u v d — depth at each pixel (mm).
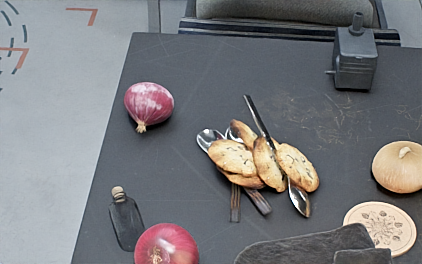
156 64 1300
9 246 1966
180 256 883
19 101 2452
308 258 950
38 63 2622
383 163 1040
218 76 1275
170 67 1293
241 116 1192
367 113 1205
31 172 2190
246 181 1035
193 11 2573
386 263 919
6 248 1960
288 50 1342
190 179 1078
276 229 1006
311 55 1331
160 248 880
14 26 2810
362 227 976
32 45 2710
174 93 1236
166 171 1091
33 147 2276
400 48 1356
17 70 2588
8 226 2021
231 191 1051
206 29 2310
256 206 1039
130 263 956
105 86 2523
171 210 1030
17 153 2253
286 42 1362
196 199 1047
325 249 962
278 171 1049
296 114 1199
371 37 1236
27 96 2473
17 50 2683
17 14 2878
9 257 1936
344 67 1210
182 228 913
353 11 2453
